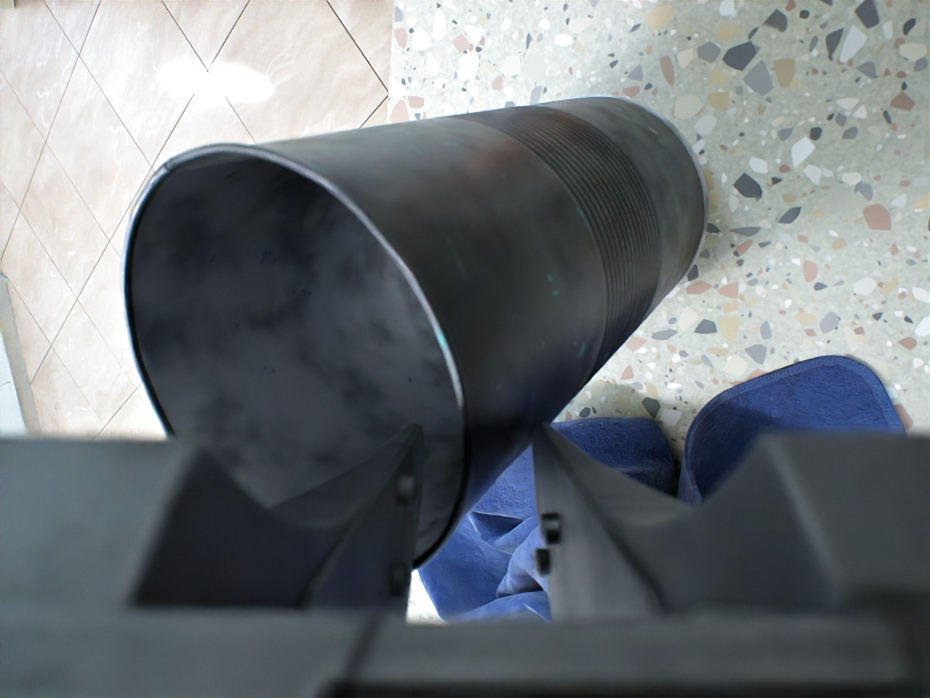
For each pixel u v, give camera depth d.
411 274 0.108
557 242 0.152
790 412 0.278
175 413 0.173
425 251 0.115
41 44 1.954
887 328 0.248
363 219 0.109
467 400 0.113
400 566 0.109
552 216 0.154
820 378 0.266
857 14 0.218
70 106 1.987
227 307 0.188
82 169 2.074
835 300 0.254
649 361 0.307
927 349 0.243
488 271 0.126
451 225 0.124
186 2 1.576
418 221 0.118
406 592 0.108
